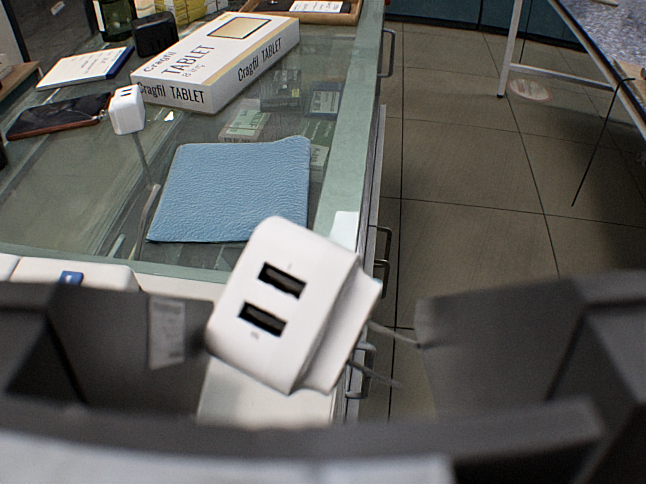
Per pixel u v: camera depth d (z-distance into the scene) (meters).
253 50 0.546
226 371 0.305
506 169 1.965
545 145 2.102
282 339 0.115
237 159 0.453
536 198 1.836
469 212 1.778
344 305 0.122
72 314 0.053
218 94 0.508
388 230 1.016
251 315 0.130
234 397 0.292
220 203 0.411
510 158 2.021
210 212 0.403
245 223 0.390
